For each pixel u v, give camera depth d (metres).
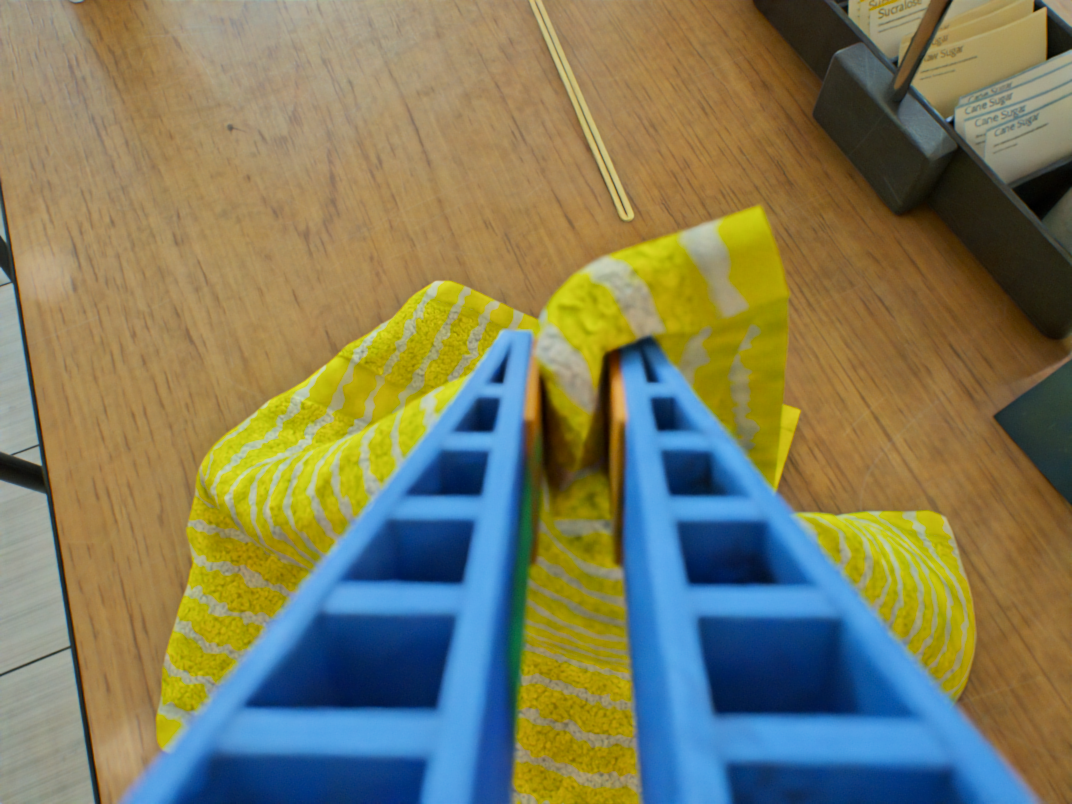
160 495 0.277
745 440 0.177
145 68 0.364
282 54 0.365
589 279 0.093
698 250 0.094
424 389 0.279
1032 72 0.295
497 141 0.340
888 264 0.308
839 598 0.053
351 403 0.275
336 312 0.306
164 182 0.336
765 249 0.091
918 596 0.189
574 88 0.348
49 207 0.332
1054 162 0.286
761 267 0.092
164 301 0.311
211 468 0.246
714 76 0.352
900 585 0.182
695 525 0.062
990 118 0.290
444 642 0.054
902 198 0.308
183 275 0.316
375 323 0.304
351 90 0.355
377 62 0.362
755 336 0.130
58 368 0.300
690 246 0.094
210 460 0.249
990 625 0.250
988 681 0.244
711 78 0.351
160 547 0.269
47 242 0.325
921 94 0.299
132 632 0.258
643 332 0.091
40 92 0.360
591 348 0.089
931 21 0.266
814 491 0.271
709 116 0.342
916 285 0.303
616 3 0.373
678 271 0.092
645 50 0.360
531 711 0.240
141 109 0.354
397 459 0.143
